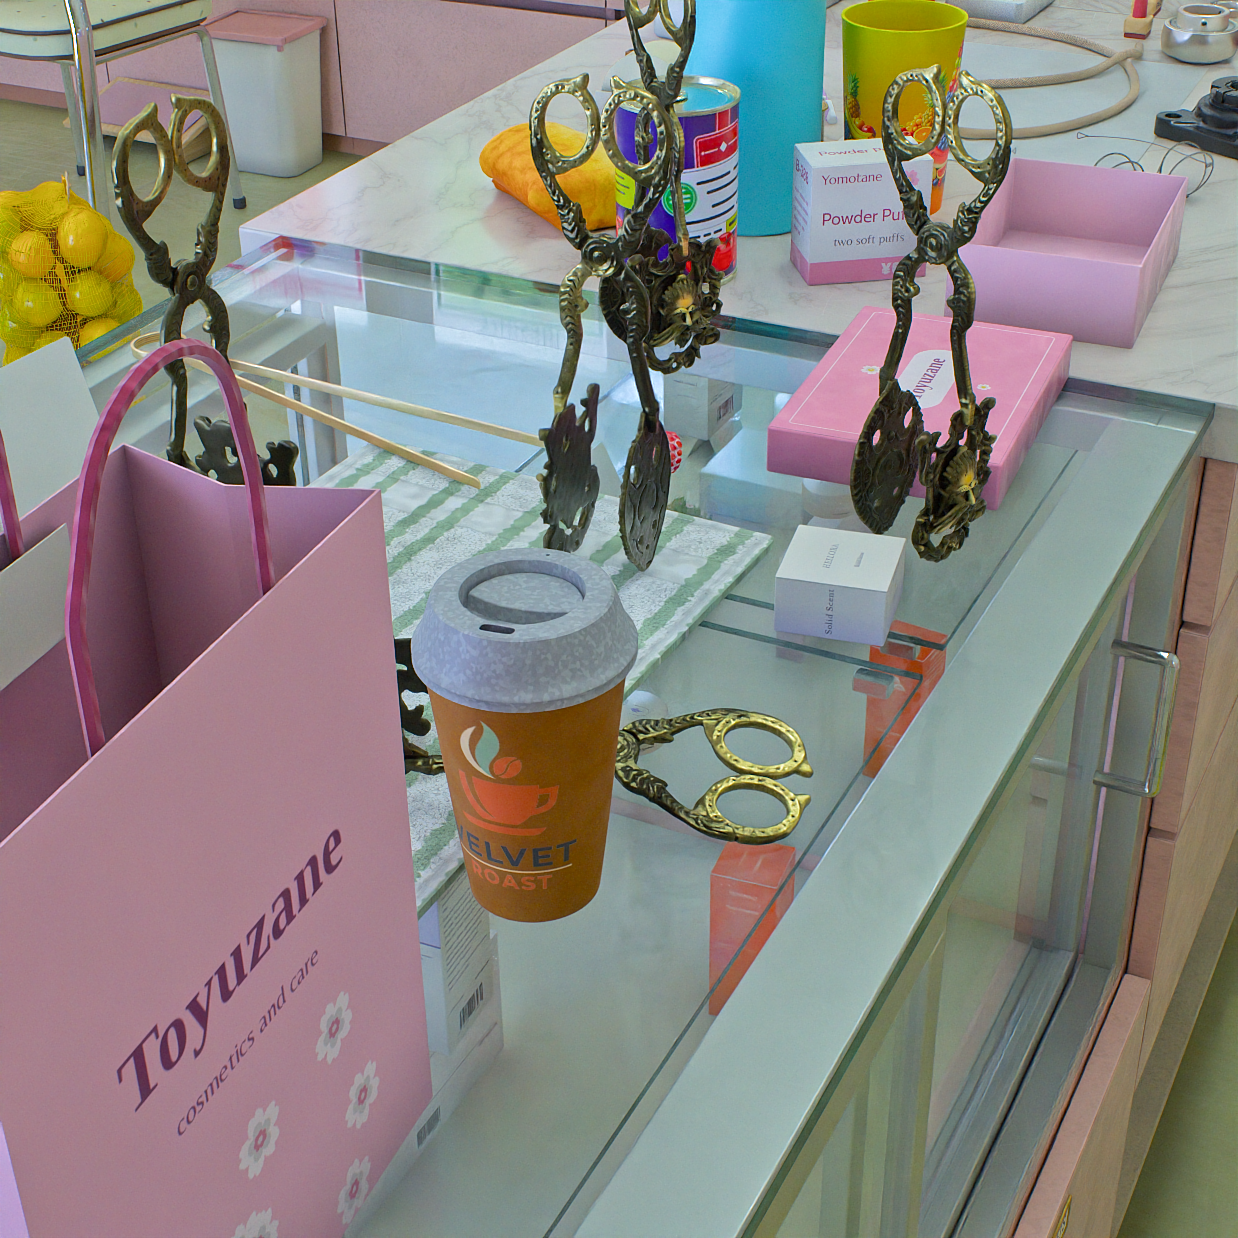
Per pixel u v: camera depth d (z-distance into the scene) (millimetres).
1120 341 1135
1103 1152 1259
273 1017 524
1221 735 1335
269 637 485
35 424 937
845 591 859
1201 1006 2005
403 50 4102
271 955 517
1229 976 2043
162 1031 471
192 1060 487
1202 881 1438
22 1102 421
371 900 569
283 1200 550
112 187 4149
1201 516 1123
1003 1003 1248
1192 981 1893
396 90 4156
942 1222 1063
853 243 1211
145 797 445
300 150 4171
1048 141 1449
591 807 692
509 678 646
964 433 989
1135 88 1532
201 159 4296
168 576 565
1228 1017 1991
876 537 894
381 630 543
